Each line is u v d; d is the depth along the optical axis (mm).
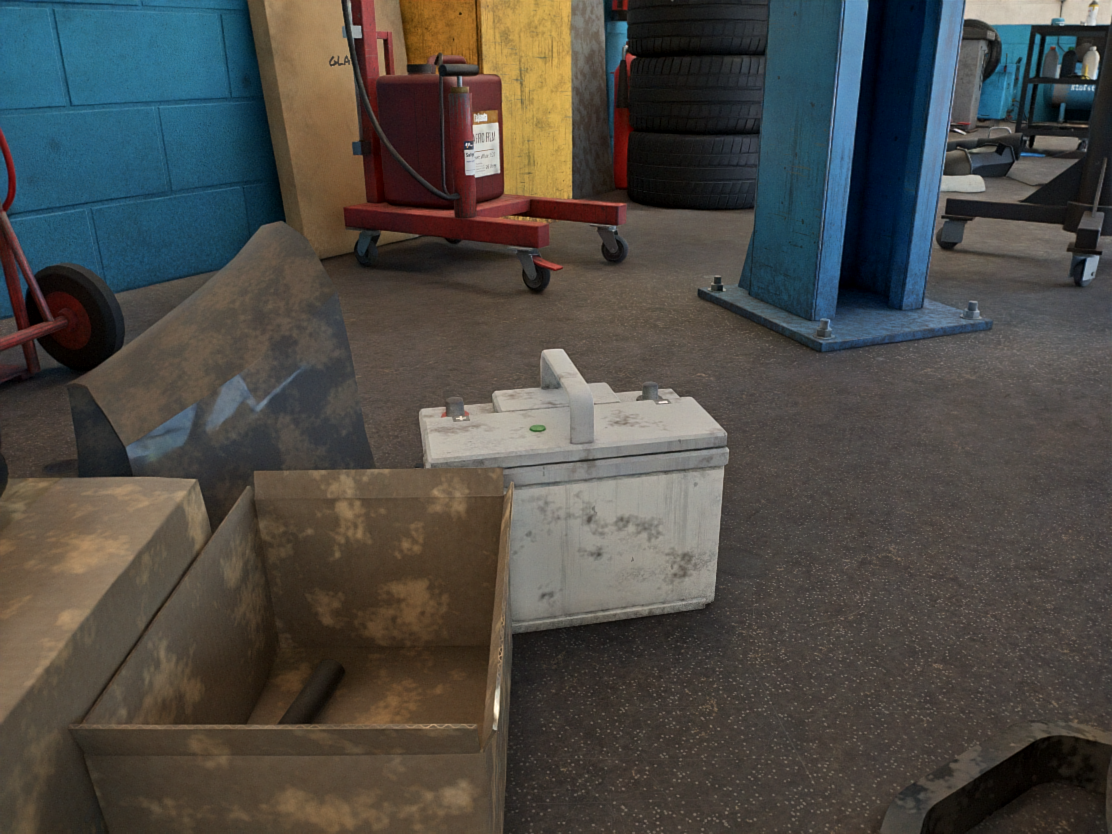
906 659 759
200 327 874
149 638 522
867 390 1407
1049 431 1239
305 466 881
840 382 1445
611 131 3941
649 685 732
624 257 2344
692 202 3268
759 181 1822
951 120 6368
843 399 1369
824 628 804
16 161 1843
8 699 397
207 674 610
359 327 1788
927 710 696
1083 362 1537
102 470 1062
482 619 769
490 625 771
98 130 1983
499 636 518
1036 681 726
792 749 659
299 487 718
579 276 2217
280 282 890
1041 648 768
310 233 2391
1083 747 610
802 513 1016
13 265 1429
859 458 1159
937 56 1608
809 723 685
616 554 797
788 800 612
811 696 716
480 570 748
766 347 1632
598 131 3687
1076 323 1780
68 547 530
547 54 2786
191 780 451
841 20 1509
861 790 619
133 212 2101
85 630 461
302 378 869
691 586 829
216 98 2229
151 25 2035
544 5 2718
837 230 1669
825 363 1540
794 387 1423
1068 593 850
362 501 720
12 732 390
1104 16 9408
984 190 3771
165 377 835
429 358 1586
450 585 754
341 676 721
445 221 2129
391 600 759
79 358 1514
